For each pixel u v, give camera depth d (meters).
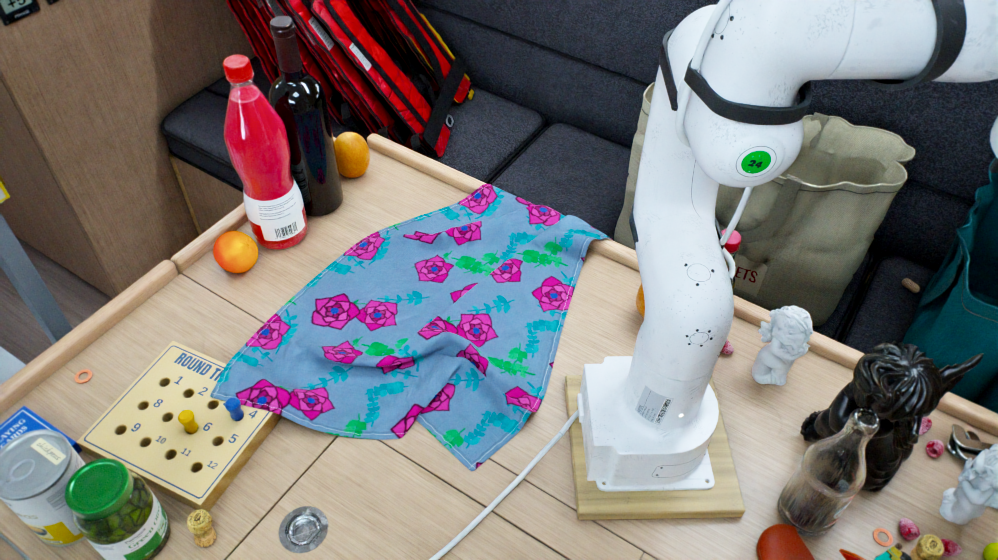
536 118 1.779
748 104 0.524
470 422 0.934
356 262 1.107
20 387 0.942
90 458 0.896
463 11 1.780
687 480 0.866
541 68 1.750
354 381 0.971
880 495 0.881
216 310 1.045
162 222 1.924
